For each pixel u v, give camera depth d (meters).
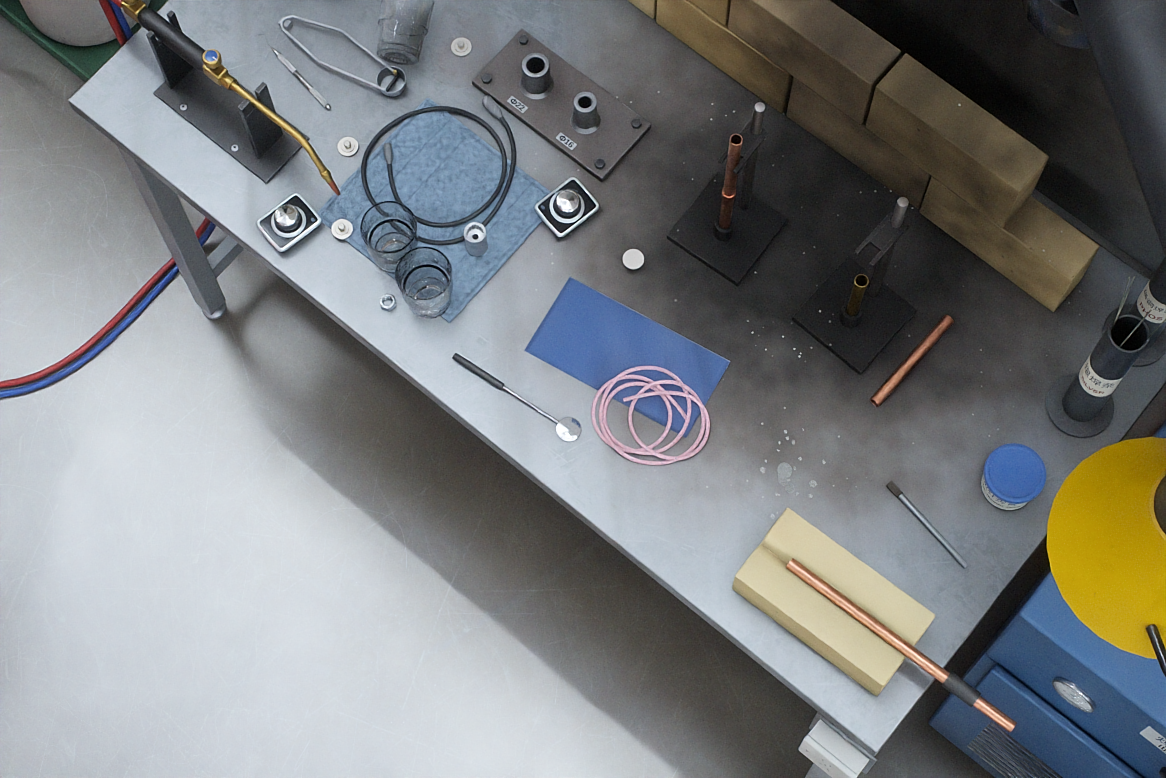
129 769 3.344
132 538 3.476
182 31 2.893
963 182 2.620
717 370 2.704
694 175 2.803
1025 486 2.589
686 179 2.801
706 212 2.771
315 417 3.543
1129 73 1.836
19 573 3.459
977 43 2.595
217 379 3.570
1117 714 2.563
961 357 2.706
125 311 3.606
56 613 3.434
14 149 3.728
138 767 3.345
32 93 3.766
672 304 2.739
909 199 2.771
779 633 2.586
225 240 3.495
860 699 2.556
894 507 2.639
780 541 2.559
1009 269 2.716
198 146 2.832
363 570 3.449
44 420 3.550
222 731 3.362
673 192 2.795
